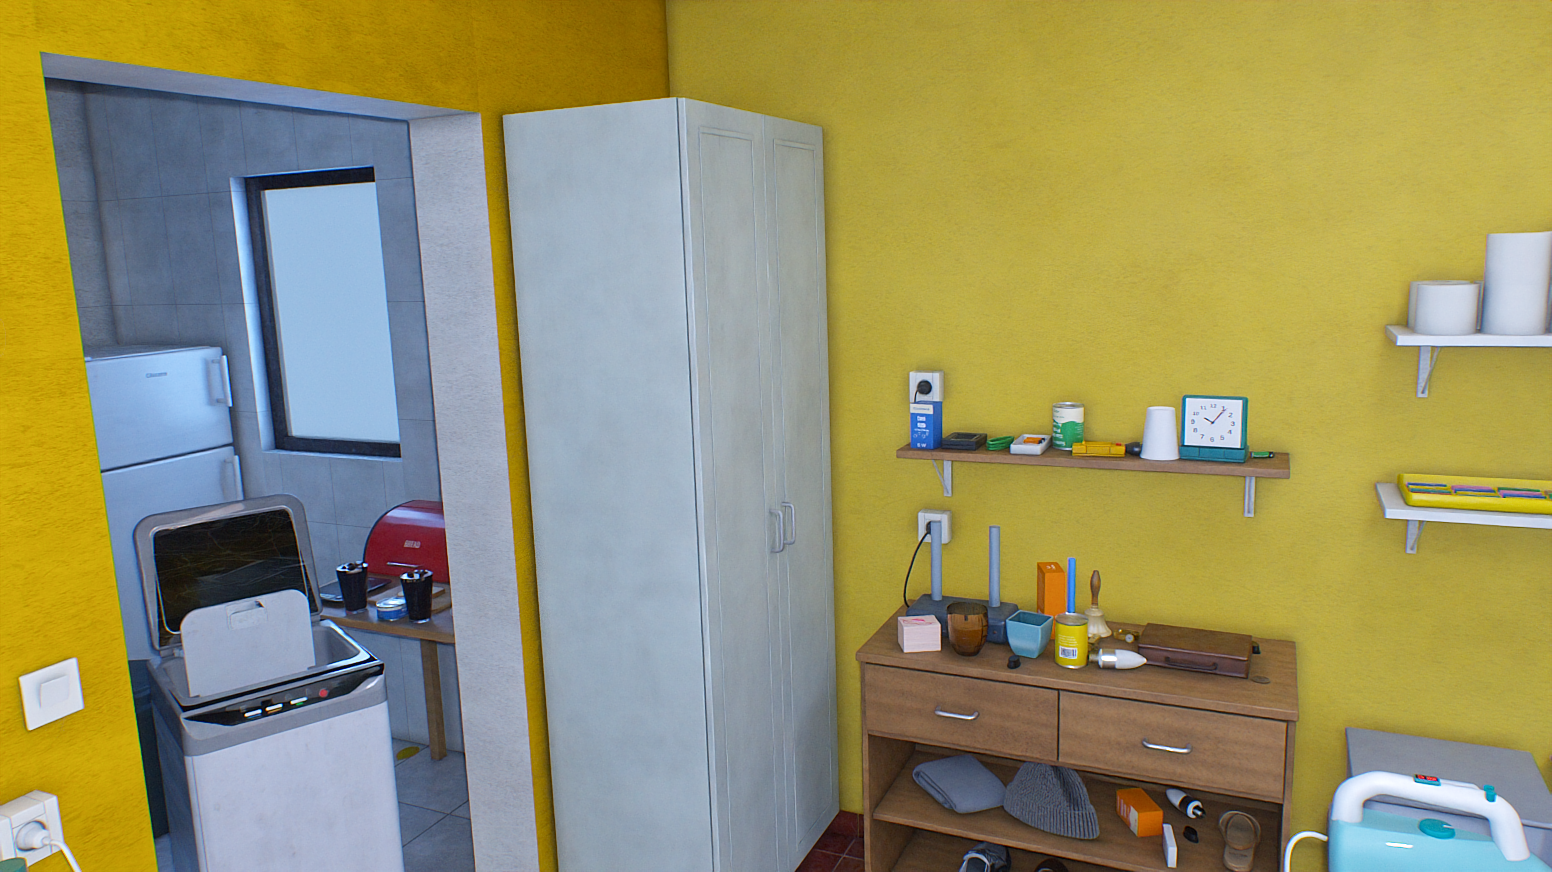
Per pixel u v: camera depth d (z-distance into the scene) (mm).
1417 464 2441
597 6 2730
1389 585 2507
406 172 3520
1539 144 2247
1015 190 2712
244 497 4118
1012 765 2959
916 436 2758
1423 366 2398
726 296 2409
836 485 3060
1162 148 2552
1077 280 2686
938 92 2751
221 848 2421
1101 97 2590
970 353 2832
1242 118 2471
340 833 2585
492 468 2502
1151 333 2634
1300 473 2547
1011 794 2689
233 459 3990
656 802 2542
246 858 2457
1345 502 2517
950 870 2905
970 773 2825
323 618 3090
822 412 2951
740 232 2458
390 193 3563
